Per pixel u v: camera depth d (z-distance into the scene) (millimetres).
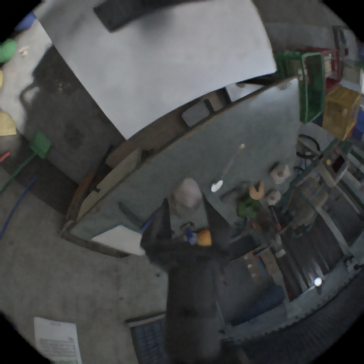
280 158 308
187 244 114
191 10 70
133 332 436
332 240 1341
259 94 172
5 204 232
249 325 1354
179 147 219
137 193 269
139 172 234
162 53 124
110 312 493
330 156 325
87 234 348
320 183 3233
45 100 438
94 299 488
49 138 641
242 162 280
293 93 169
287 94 172
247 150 258
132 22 73
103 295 576
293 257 1898
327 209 2959
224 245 131
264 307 1435
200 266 110
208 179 291
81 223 299
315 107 623
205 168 266
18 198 357
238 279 2563
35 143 588
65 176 902
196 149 230
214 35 108
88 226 316
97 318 371
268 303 1442
